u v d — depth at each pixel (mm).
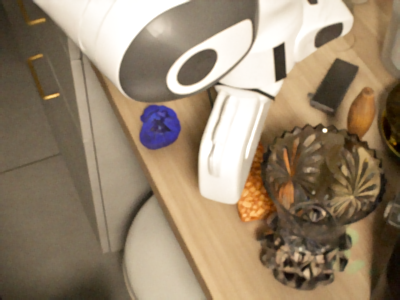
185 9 439
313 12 569
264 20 507
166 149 810
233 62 487
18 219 1799
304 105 856
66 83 1291
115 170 1411
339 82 868
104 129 1310
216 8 447
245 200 748
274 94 616
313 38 569
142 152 807
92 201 1476
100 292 1669
